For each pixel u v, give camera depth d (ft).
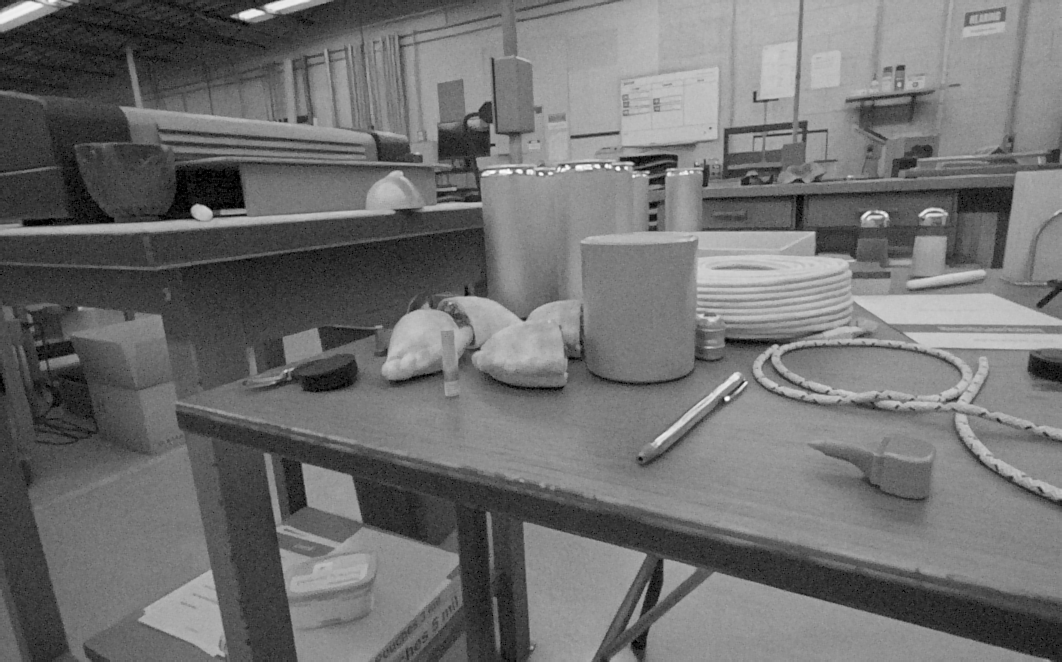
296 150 2.476
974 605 0.596
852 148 15.268
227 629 1.825
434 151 20.689
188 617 3.077
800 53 8.578
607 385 1.246
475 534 1.425
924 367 1.265
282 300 1.858
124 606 4.153
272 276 1.819
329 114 23.669
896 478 0.752
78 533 5.135
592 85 18.237
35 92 34.479
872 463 0.774
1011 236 2.171
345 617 2.689
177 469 6.313
